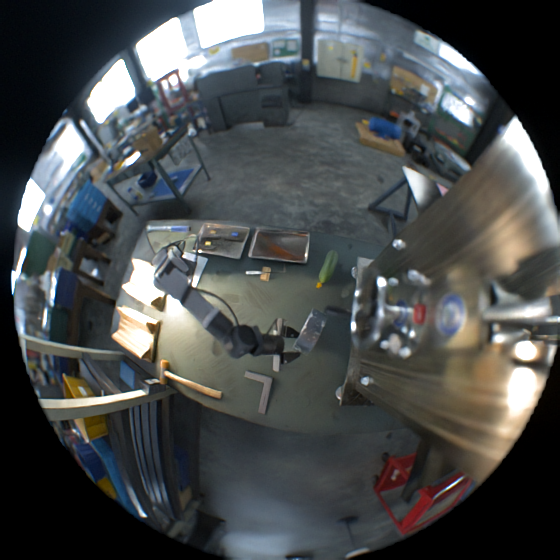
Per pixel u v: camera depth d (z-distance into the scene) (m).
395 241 0.371
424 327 0.219
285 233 0.742
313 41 1.188
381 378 0.330
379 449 0.815
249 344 0.347
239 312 0.640
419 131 2.677
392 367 0.300
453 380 0.126
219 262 0.713
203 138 2.332
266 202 1.602
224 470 0.781
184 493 0.436
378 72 1.595
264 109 1.920
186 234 0.776
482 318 0.107
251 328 0.386
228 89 1.489
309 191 1.637
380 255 0.488
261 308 0.644
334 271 0.682
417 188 0.835
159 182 1.541
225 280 0.685
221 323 0.346
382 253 0.474
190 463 0.683
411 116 1.979
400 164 1.884
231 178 1.771
